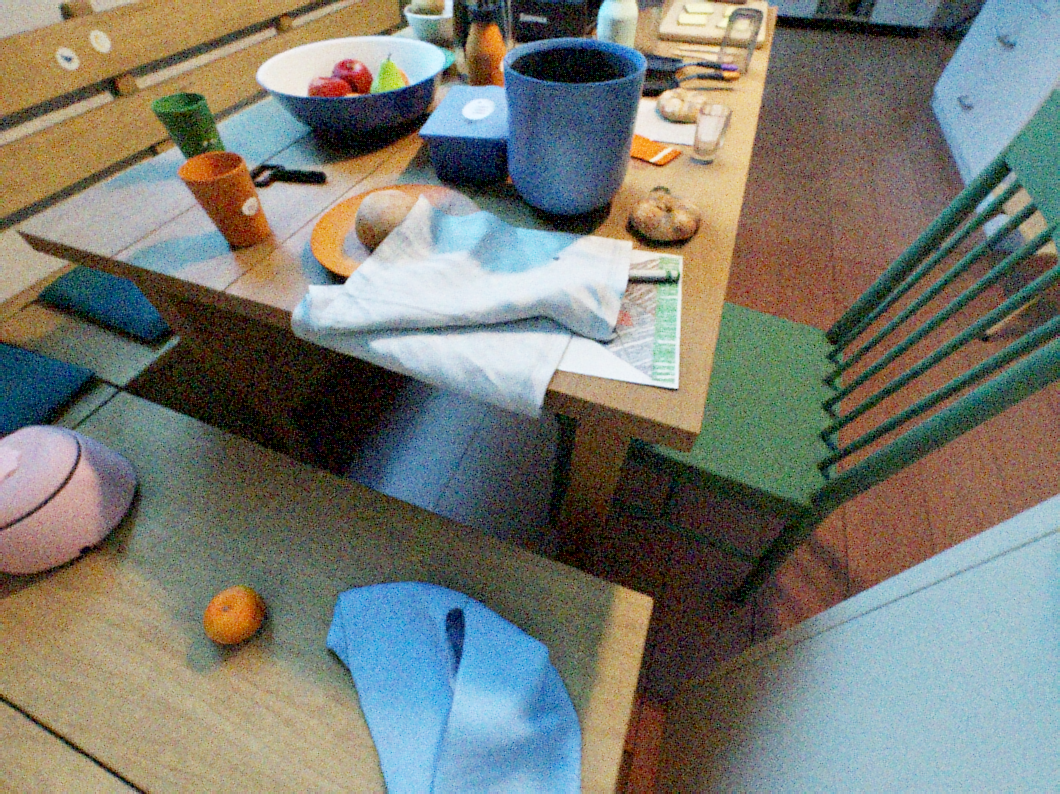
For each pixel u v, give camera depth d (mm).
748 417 759
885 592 353
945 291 1654
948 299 1626
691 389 420
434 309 463
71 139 954
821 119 2610
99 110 983
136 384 826
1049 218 492
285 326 519
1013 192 572
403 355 453
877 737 314
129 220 609
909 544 1079
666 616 985
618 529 1107
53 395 758
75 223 605
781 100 2791
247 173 529
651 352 448
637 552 1072
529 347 452
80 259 589
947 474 1193
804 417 758
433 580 594
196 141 653
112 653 545
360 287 487
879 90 2881
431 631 537
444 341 458
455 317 459
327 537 631
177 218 611
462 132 614
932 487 1170
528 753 468
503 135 607
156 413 767
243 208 536
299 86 802
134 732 497
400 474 1206
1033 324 1543
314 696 516
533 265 537
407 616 549
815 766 372
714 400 782
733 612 989
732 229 584
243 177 522
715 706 631
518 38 1110
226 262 549
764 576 860
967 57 2405
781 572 1041
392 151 731
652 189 641
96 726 501
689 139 745
